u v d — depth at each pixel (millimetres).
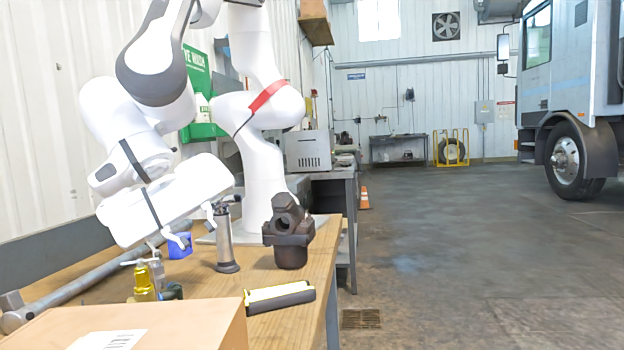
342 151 3458
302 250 717
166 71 529
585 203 4643
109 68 1075
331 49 9979
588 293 2287
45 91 859
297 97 936
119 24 1139
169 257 828
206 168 610
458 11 9518
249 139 950
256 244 883
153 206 566
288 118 935
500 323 2009
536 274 2613
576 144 4543
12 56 779
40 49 848
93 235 900
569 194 4748
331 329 1175
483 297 2319
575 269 2658
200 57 1633
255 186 961
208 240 927
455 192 5922
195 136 1482
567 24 4467
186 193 586
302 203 4298
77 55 964
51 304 585
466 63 9717
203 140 1624
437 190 6201
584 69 4173
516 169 8235
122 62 522
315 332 499
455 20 9556
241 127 942
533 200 4999
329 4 9817
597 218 3936
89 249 885
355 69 10014
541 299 2248
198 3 634
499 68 6002
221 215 722
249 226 977
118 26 1135
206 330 307
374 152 10288
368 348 1853
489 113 9689
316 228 986
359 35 9955
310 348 458
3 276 674
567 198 4819
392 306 2274
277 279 679
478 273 2692
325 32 5049
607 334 1848
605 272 2577
